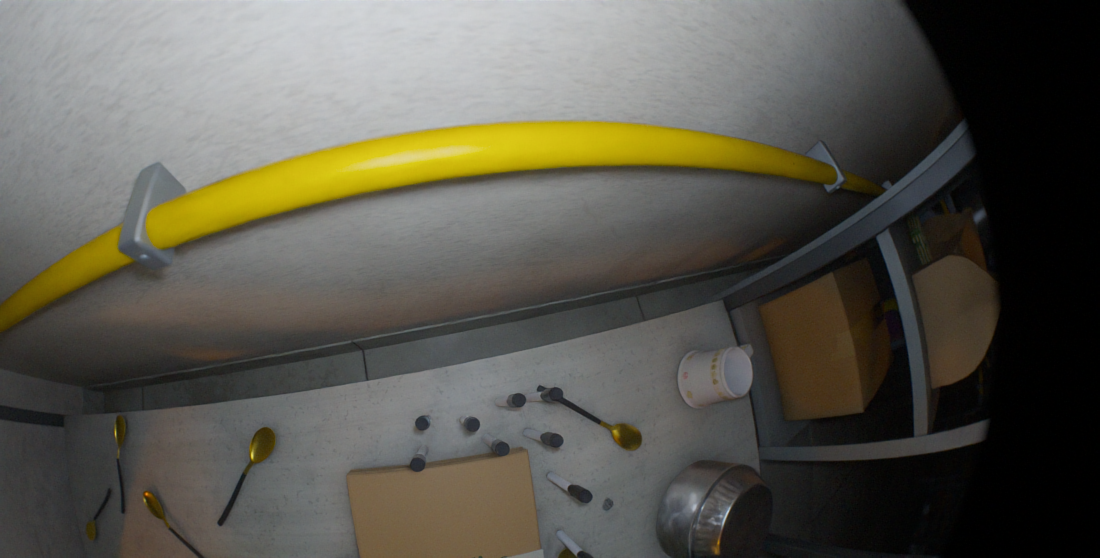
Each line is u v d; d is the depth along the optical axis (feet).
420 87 0.458
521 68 0.443
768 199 0.996
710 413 1.423
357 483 1.234
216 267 0.819
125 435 1.332
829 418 1.926
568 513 1.300
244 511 1.270
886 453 0.462
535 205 0.885
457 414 1.444
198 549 1.174
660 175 0.796
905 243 0.498
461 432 1.420
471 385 1.483
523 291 1.665
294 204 0.437
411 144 0.415
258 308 1.173
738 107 0.499
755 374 1.593
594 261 1.426
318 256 0.918
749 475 0.991
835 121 0.430
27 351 0.825
